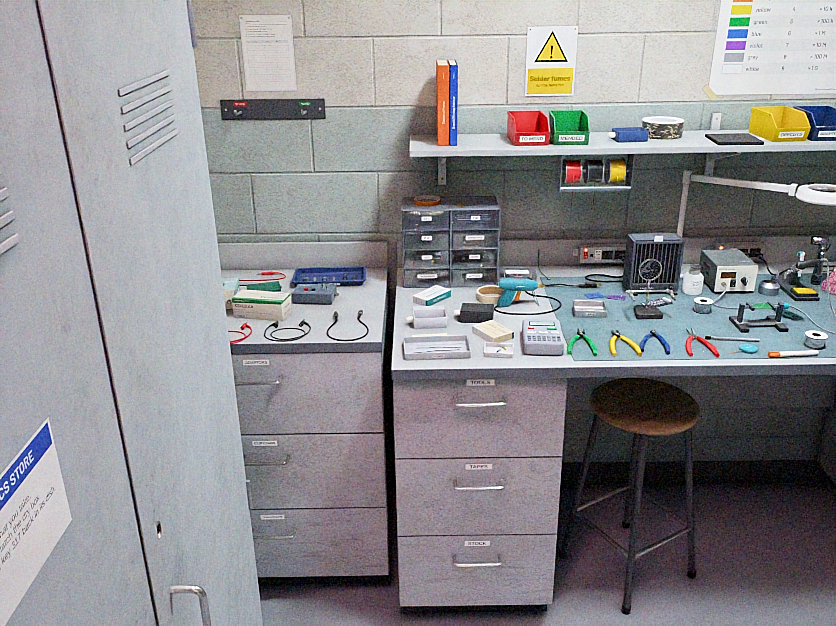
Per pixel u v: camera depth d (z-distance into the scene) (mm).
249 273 2585
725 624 2362
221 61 2373
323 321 2224
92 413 742
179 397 1009
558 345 1993
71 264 702
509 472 2115
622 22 2339
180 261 1021
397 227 2586
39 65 650
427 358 1995
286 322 2221
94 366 748
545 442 2078
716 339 2084
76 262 712
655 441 2928
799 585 2508
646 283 2362
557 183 2321
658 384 2444
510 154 2236
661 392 2402
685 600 2451
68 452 692
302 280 2513
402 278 2528
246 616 1378
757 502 2893
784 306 2130
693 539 2484
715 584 2513
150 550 886
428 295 2335
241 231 2587
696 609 2417
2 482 583
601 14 2330
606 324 2179
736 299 2333
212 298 1176
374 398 2169
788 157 2506
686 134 2394
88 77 745
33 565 628
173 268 991
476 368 1953
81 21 733
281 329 2175
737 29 2349
